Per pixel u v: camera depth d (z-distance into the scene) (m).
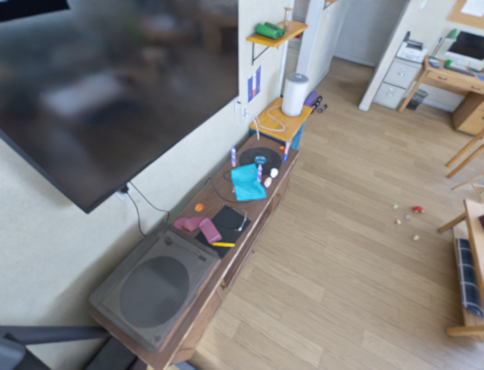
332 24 3.015
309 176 2.318
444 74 2.798
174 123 0.836
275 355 1.288
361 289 1.586
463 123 3.081
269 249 1.739
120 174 0.704
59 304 0.798
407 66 3.000
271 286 1.553
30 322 0.713
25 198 0.564
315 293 1.544
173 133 0.854
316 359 1.289
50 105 0.457
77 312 0.898
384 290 1.593
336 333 1.388
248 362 1.255
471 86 2.751
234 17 0.889
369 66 4.725
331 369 1.261
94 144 0.583
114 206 0.858
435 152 2.807
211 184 1.354
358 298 1.543
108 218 0.854
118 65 0.554
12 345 0.397
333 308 1.487
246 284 1.548
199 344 1.292
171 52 0.685
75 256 0.782
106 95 0.558
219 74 0.964
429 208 2.160
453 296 1.595
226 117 1.381
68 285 0.803
